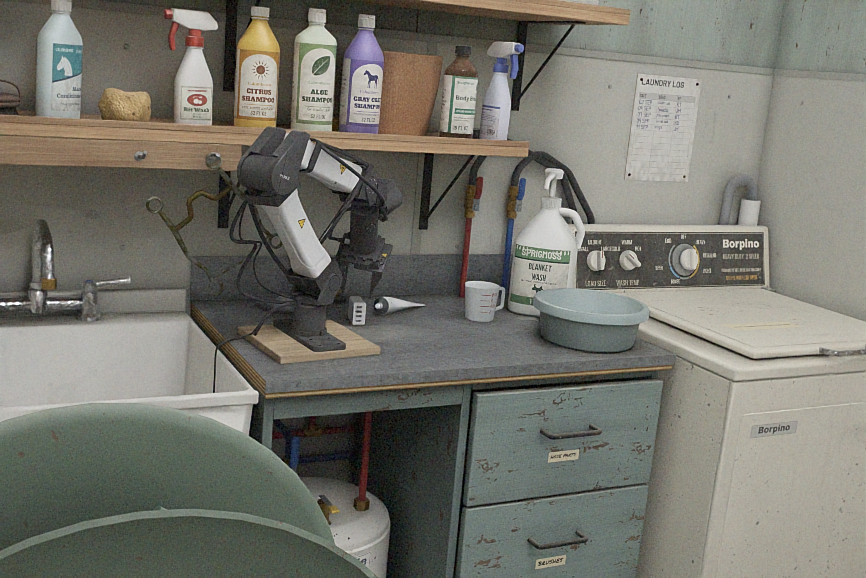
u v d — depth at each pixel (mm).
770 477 2127
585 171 2622
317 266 1908
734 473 2076
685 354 2143
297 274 1940
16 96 1789
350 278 2393
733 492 2088
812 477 2186
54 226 2075
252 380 1813
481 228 2524
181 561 638
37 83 1771
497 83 2163
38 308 2027
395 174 2386
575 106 2563
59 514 786
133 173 2120
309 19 1950
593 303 2275
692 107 2725
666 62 2651
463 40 2380
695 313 2363
